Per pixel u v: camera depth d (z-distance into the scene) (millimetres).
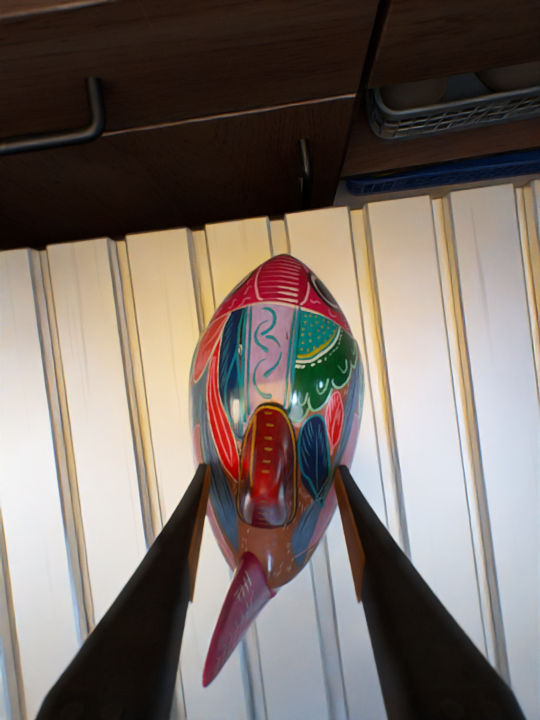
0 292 294
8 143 334
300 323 219
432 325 286
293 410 214
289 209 711
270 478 195
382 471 300
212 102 385
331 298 236
